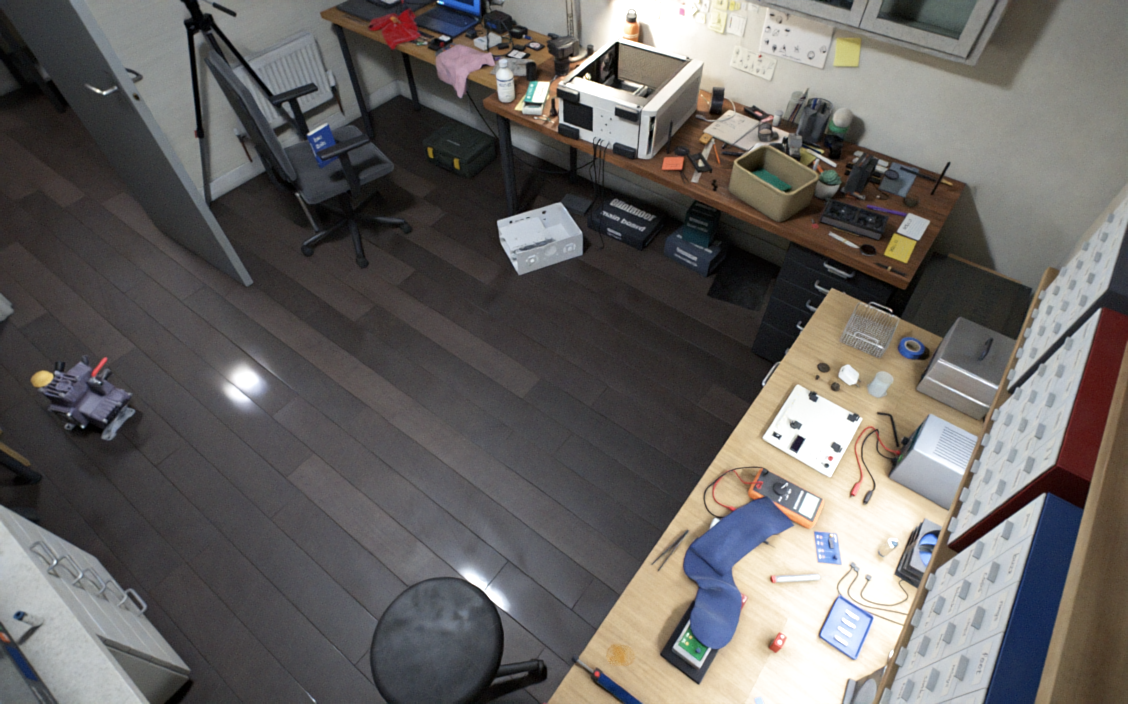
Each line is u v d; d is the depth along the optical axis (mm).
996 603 694
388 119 3952
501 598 2100
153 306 2950
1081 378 850
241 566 2173
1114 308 957
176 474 2397
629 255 3152
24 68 3981
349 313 2916
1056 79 1946
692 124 2551
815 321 1732
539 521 2270
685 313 2903
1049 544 698
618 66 2688
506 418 2548
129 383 2669
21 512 2246
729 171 2350
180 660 1915
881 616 1241
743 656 1198
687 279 3042
